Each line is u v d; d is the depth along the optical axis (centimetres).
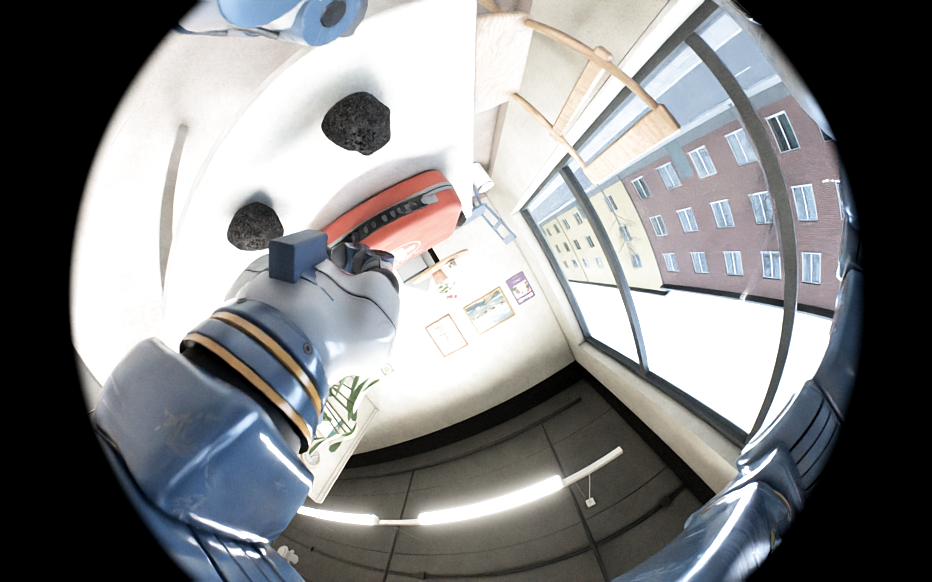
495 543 112.1
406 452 329.4
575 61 37.1
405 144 19.3
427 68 10.2
